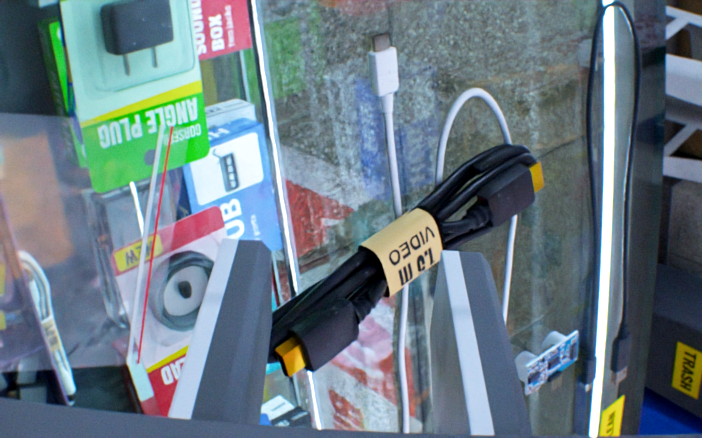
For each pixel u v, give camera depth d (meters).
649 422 2.194
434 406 0.146
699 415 2.024
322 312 0.325
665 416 2.146
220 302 0.130
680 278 2.180
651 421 2.186
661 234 2.290
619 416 0.572
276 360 0.323
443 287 0.145
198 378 0.113
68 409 0.089
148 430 0.088
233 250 0.146
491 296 0.137
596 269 0.482
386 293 0.356
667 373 2.081
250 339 0.124
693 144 2.330
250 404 0.123
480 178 0.370
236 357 0.118
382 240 0.348
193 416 0.105
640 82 0.456
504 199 0.367
